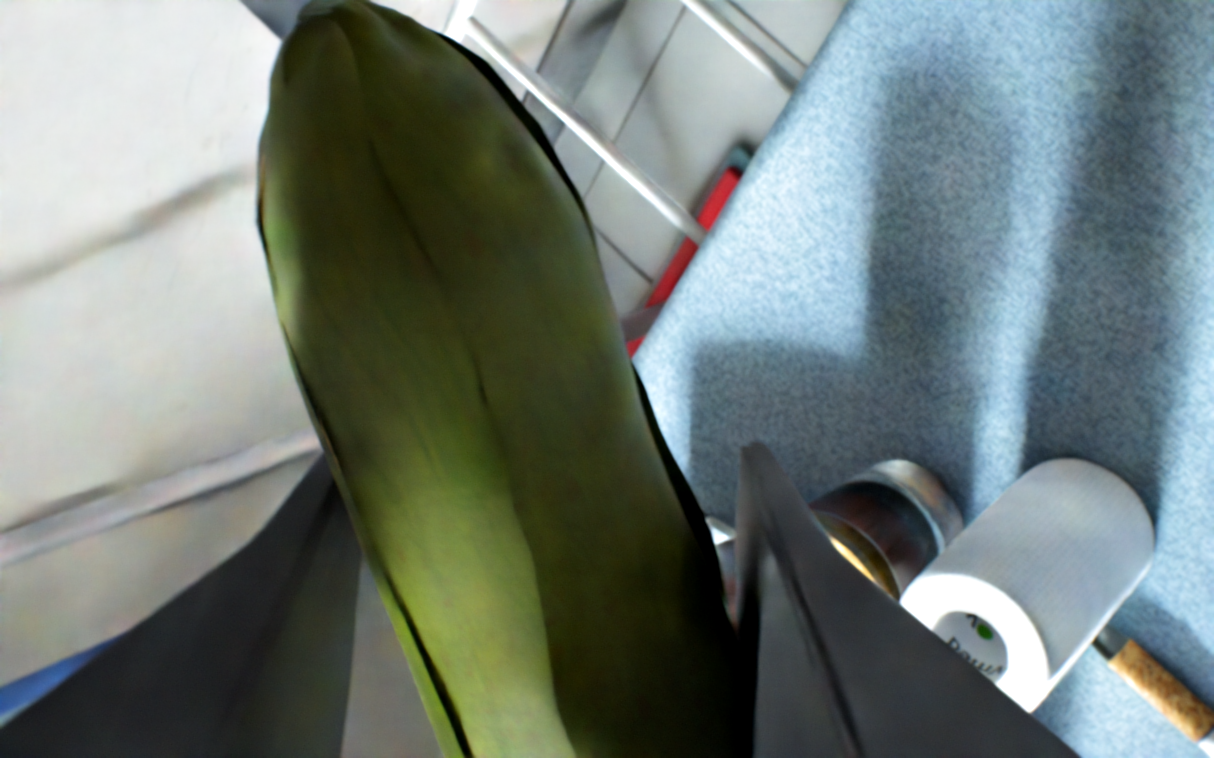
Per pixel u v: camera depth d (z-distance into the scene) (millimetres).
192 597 157
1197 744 506
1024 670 441
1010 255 485
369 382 162
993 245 487
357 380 162
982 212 486
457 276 159
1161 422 475
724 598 195
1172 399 471
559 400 165
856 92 497
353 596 190
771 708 171
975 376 507
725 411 571
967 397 511
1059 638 440
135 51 1120
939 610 450
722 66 1596
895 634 155
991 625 475
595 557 170
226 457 1301
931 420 522
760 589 178
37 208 1163
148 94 1166
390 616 180
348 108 158
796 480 563
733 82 1595
